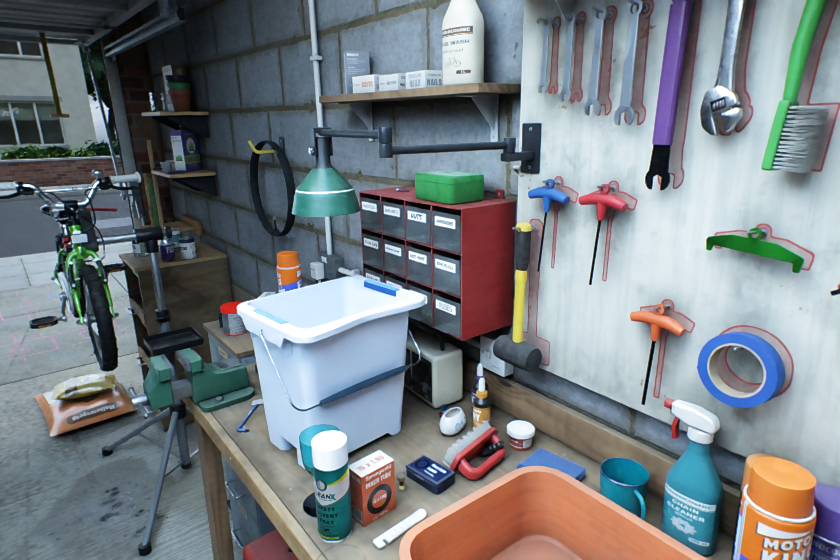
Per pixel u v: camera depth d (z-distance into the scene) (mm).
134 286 3143
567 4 1002
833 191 754
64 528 2346
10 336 4455
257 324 1117
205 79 2778
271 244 2501
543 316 1208
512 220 1267
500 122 1257
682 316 954
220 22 2477
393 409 1276
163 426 3024
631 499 1000
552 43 1060
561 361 1191
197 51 2791
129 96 3520
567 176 1089
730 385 912
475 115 1316
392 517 1039
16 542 2282
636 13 891
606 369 1101
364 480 992
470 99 1320
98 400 3153
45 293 5549
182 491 2546
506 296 1310
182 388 1431
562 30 1038
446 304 1266
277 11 2025
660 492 1077
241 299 2991
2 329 4610
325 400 1102
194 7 2701
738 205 850
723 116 808
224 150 2759
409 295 1228
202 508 2431
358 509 1018
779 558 750
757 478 756
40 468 2754
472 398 1358
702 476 912
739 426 913
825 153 753
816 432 826
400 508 1062
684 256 931
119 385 3429
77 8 2683
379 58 1581
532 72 1111
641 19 917
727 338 857
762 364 821
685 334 956
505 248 1273
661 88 868
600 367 1111
